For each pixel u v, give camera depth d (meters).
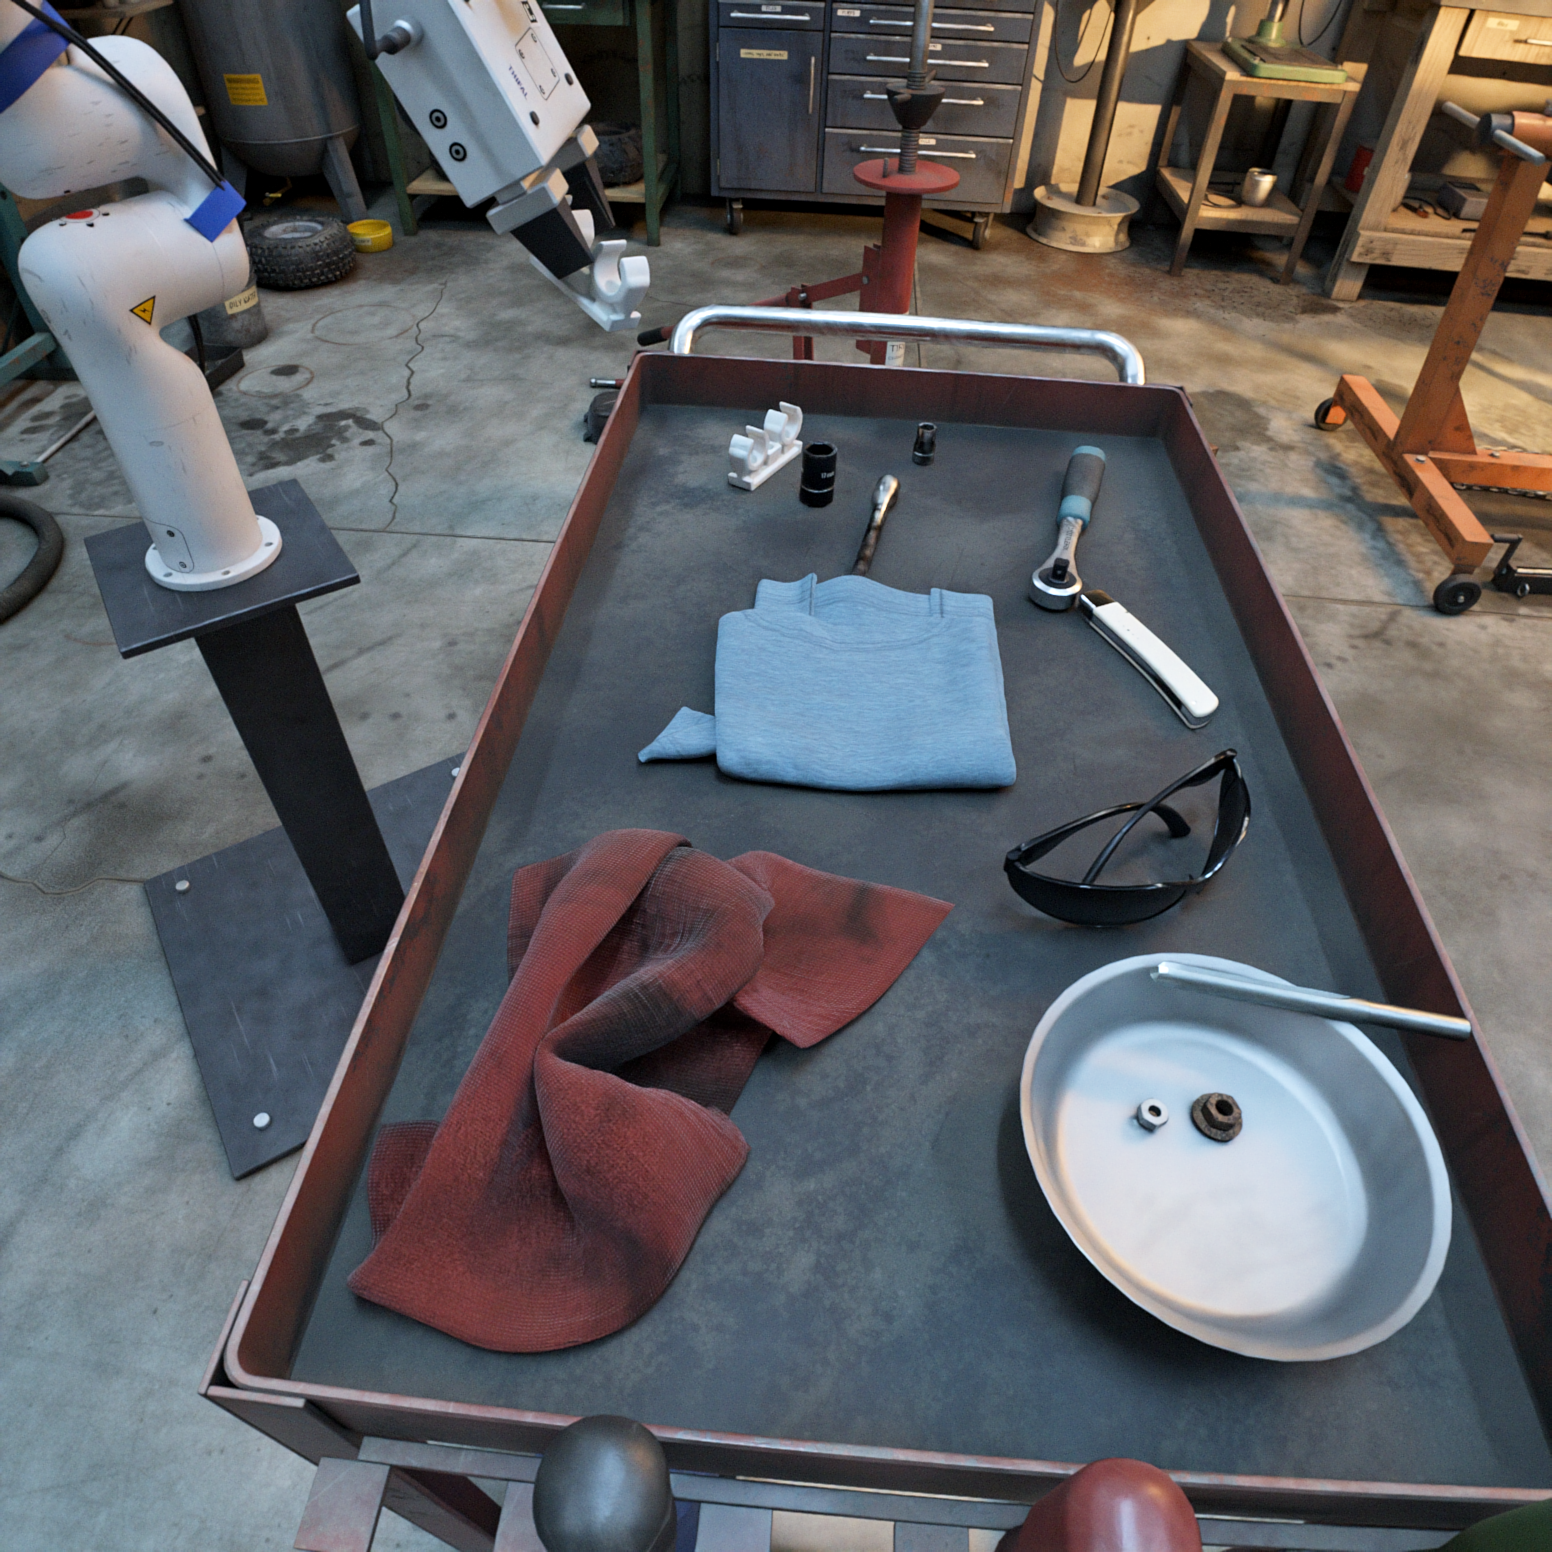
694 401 0.812
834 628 0.602
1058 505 0.722
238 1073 1.252
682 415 0.804
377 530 2.155
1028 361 2.865
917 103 1.627
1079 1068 0.393
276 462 2.353
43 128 0.686
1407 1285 0.315
